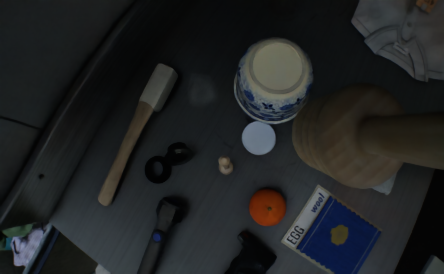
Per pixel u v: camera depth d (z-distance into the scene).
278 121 0.351
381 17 0.403
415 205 0.346
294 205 0.353
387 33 0.400
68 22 0.241
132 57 0.367
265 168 0.365
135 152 0.374
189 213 0.354
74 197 0.360
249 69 0.284
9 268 0.769
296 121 0.065
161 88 0.354
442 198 1.190
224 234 0.346
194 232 0.348
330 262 0.325
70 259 0.771
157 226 0.325
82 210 0.355
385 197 0.350
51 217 0.353
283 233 0.345
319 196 0.353
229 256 0.339
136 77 0.400
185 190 0.361
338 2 0.427
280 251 0.339
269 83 0.283
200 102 0.388
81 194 0.361
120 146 0.376
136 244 0.344
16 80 0.216
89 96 0.319
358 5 0.414
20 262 0.735
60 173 0.333
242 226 0.348
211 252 0.341
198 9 0.426
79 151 0.357
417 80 0.391
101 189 0.350
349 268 0.322
